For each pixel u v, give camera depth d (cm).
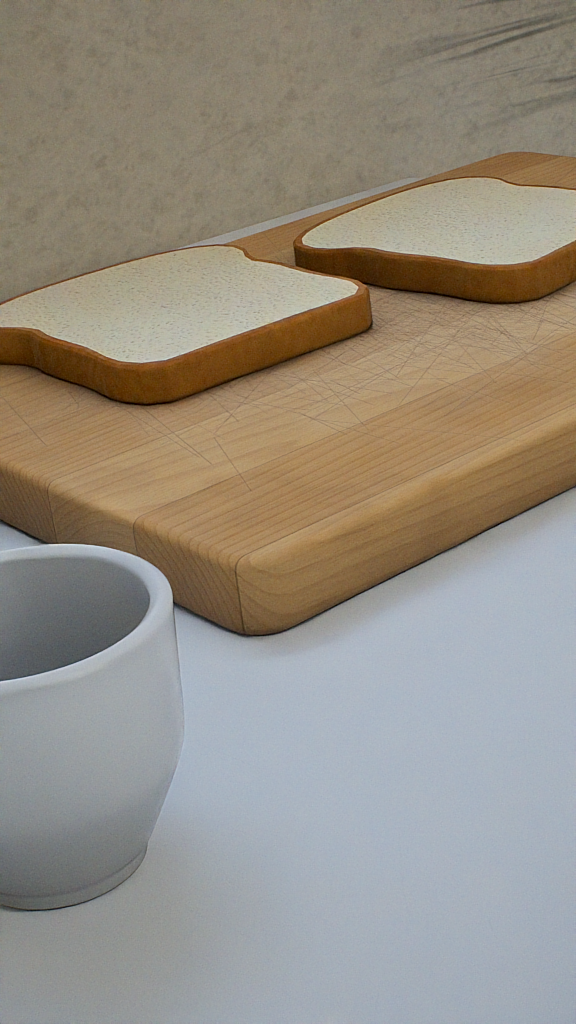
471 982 29.9
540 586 43.3
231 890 33.1
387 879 32.9
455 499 45.3
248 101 80.1
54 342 55.3
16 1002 30.8
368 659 40.9
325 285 57.6
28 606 35.4
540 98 91.7
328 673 40.5
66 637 35.6
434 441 47.2
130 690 31.0
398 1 84.0
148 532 44.3
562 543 45.5
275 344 54.4
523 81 90.6
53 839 31.4
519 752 36.4
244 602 42.1
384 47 84.3
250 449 48.3
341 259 61.7
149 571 33.4
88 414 52.5
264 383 53.2
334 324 55.7
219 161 80.0
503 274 57.3
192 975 30.9
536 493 47.4
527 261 57.5
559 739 36.7
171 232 79.3
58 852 31.7
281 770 36.9
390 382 52.0
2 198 73.5
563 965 30.0
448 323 56.6
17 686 29.8
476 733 37.3
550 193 65.4
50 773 30.6
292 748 37.6
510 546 45.7
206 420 50.8
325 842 34.2
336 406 50.6
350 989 30.1
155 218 78.6
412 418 49.0
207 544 42.7
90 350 54.1
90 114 75.1
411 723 38.0
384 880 32.9
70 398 54.1
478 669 39.9
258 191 81.8
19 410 53.6
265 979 30.6
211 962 31.2
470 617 42.2
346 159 84.6
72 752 30.6
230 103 79.5
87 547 34.7
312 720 38.6
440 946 30.9
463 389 50.7
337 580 43.2
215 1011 30.0
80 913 33.0
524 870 32.6
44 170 74.4
